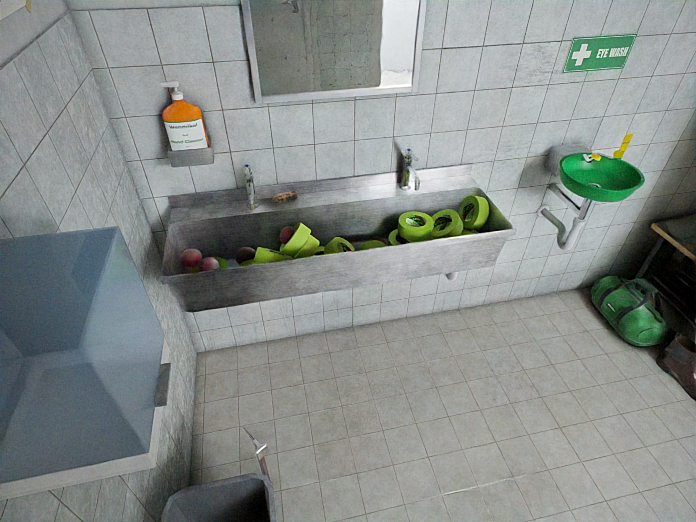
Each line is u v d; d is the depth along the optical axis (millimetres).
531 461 1764
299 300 2086
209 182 1592
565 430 1865
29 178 854
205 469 1732
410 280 2167
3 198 761
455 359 2141
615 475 1725
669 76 1735
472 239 1512
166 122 1345
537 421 1896
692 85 1787
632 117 1823
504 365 2116
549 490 1680
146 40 1265
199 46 1304
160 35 1265
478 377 2063
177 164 1418
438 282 2223
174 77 1343
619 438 1841
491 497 1659
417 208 1745
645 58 1660
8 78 832
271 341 2219
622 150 1717
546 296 2475
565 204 2064
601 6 1494
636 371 2095
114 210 1294
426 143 1686
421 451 1791
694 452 1798
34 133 898
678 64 1708
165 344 791
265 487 1245
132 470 642
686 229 2180
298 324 2194
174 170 1534
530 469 1740
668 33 1614
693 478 1720
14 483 597
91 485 928
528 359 2144
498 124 1703
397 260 1514
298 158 1608
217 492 1248
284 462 1754
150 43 1272
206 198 1621
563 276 2419
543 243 2207
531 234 2145
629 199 2138
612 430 1867
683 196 2210
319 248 1664
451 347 2196
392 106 1559
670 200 2208
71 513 836
